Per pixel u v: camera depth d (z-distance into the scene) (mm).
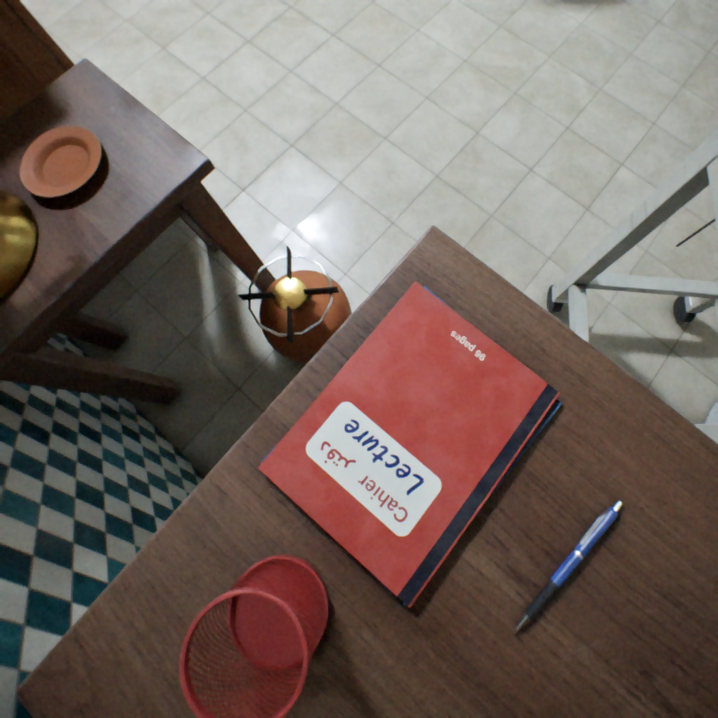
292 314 994
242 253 964
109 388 883
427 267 470
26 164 645
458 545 393
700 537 396
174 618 373
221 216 823
